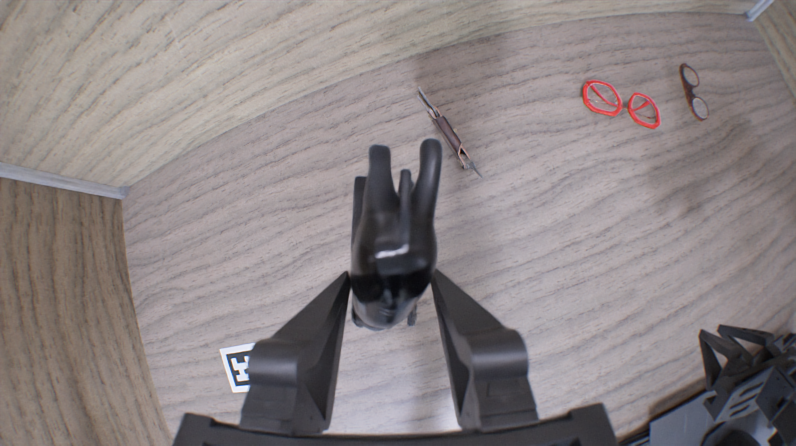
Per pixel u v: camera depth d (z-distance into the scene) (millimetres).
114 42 258
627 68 403
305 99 522
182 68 355
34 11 151
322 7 336
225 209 541
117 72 304
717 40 347
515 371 93
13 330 294
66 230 456
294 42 386
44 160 377
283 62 421
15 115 251
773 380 115
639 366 371
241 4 292
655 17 387
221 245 538
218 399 522
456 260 450
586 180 414
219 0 274
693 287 357
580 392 392
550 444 75
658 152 386
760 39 304
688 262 363
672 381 352
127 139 451
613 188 403
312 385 133
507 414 84
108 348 487
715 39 348
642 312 379
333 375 137
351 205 489
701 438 298
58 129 334
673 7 361
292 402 95
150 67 326
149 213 590
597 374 388
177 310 555
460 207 454
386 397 456
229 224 537
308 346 110
